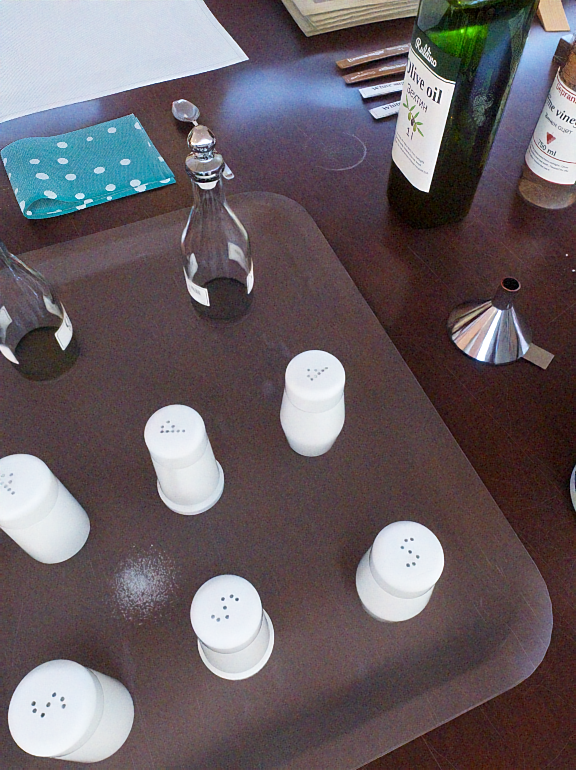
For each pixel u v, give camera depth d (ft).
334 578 1.308
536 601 1.230
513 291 1.507
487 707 1.184
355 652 1.228
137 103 2.256
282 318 1.694
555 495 1.424
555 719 1.174
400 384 1.511
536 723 1.170
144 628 1.250
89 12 2.608
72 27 2.541
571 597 1.298
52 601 1.279
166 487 1.298
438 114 1.562
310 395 1.232
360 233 1.891
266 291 1.748
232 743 1.141
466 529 1.342
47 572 1.311
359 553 1.337
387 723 1.111
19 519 1.105
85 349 1.633
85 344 1.642
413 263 1.824
